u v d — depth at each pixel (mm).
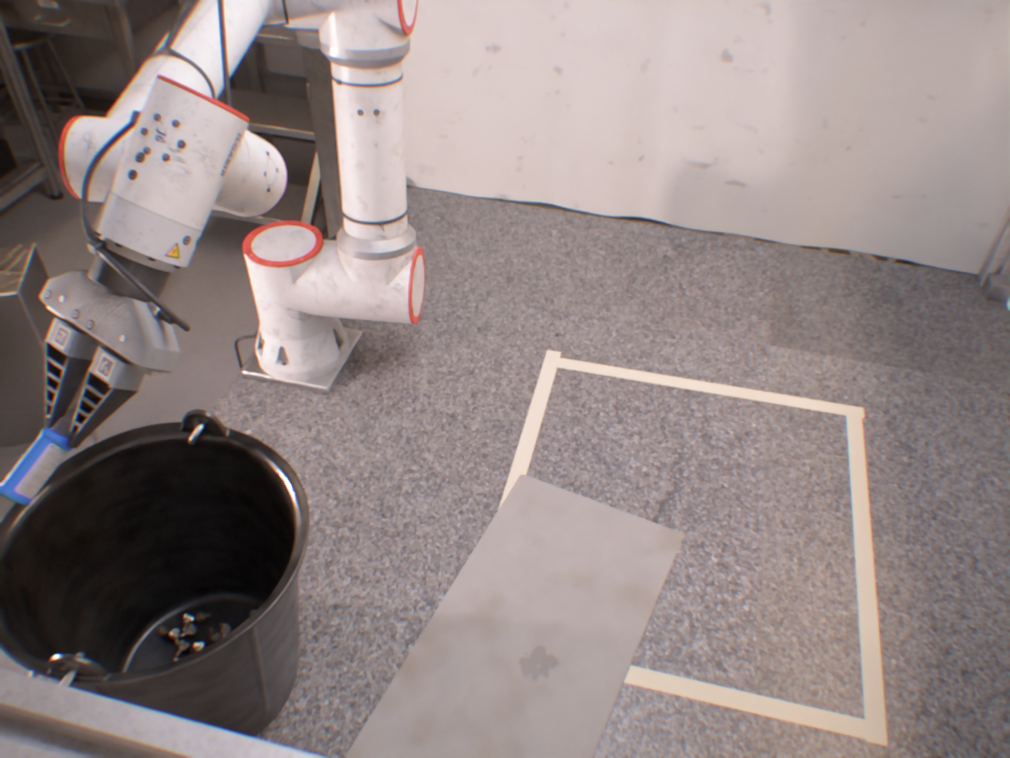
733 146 1620
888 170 1583
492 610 1091
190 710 836
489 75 1639
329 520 1192
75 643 926
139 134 687
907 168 1570
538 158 1740
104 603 984
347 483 1241
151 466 960
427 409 1354
